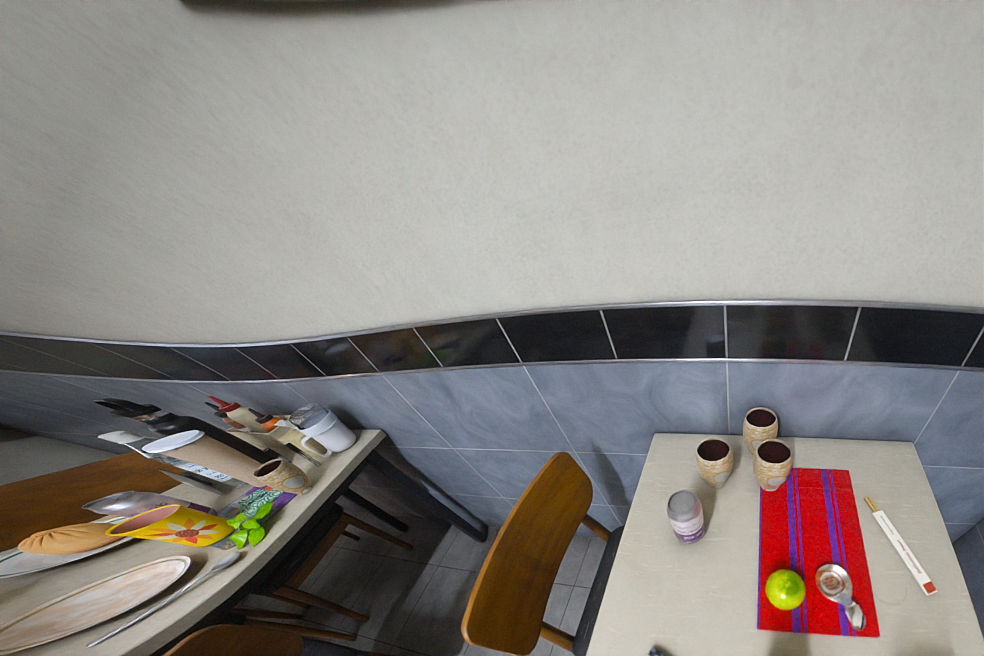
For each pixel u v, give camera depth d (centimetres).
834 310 53.2
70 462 134.1
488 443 95.3
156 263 55.6
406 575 137.8
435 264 52.0
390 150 38.3
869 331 55.4
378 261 51.5
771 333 58.1
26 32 36.7
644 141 37.4
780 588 49.2
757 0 26.8
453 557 143.4
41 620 56.2
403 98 34.1
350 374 75.5
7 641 53.9
